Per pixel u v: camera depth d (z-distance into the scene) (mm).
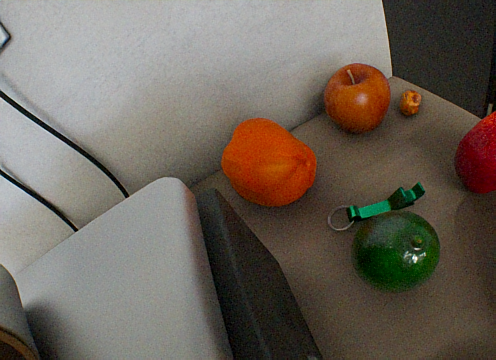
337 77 229
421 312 126
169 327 54
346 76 228
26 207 266
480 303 110
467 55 681
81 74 206
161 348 51
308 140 282
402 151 215
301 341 102
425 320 122
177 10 201
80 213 303
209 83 258
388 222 121
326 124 288
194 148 302
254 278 93
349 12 247
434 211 165
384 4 922
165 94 250
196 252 74
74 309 71
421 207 173
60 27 170
